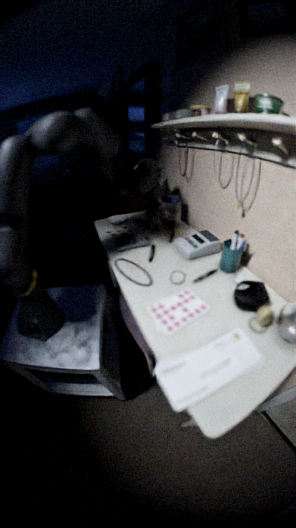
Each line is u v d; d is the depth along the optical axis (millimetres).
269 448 472
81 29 425
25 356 434
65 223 1918
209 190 740
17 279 351
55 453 430
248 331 419
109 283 1442
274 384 288
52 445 470
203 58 413
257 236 581
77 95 2247
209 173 704
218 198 706
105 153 441
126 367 995
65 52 727
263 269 590
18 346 457
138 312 475
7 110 1603
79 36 525
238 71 349
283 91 274
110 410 749
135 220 950
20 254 350
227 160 592
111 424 677
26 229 409
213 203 743
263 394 274
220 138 511
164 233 846
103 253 1266
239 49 275
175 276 600
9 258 304
